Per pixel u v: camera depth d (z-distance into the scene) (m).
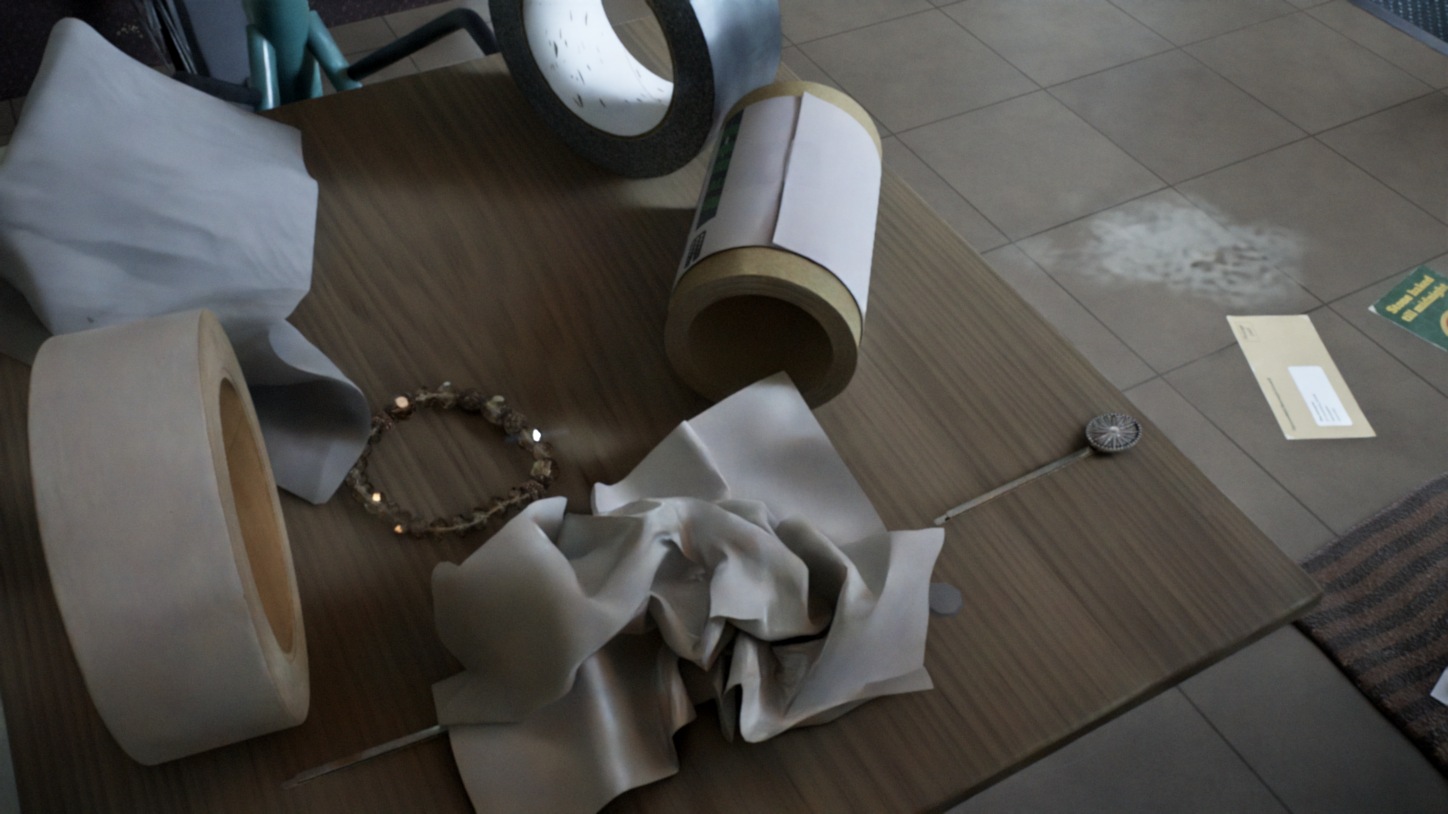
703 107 0.471
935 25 2.129
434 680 0.357
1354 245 1.728
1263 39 2.125
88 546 0.264
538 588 0.317
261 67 0.733
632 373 0.445
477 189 0.515
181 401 0.277
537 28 0.510
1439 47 2.116
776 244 0.393
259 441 0.364
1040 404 0.442
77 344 0.293
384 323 0.458
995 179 1.816
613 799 0.335
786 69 0.587
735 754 0.345
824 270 0.395
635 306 0.470
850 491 0.401
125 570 0.265
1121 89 2.000
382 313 0.462
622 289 0.476
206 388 0.285
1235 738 1.185
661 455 0.398
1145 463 0.425
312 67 0.768
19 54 1.857
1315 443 1.460
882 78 2.004
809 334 0.442
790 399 0.412
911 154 1.855
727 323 0.445
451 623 0.340
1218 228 1.747
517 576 0.320
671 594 0.347
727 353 0.437
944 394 0.444
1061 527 0.405
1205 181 1.827
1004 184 1.808
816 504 0.401
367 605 0.374
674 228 0.503
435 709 0.351
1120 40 2.110
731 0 0.458
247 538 0.358
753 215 0.405
